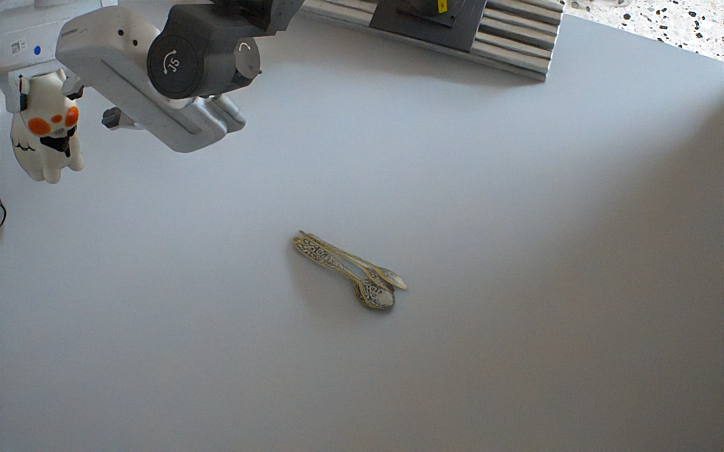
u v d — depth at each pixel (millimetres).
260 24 783
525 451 1000
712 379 1034
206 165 1156
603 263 1100
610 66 1228
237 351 1050
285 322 1066
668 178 1152
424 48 1237
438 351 1052
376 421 1016
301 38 1243
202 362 1044
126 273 1091
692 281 1089
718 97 1209
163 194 1138
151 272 1092
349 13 1225
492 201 1136
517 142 1173
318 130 1179
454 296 1081
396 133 1178
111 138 1174
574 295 1082
